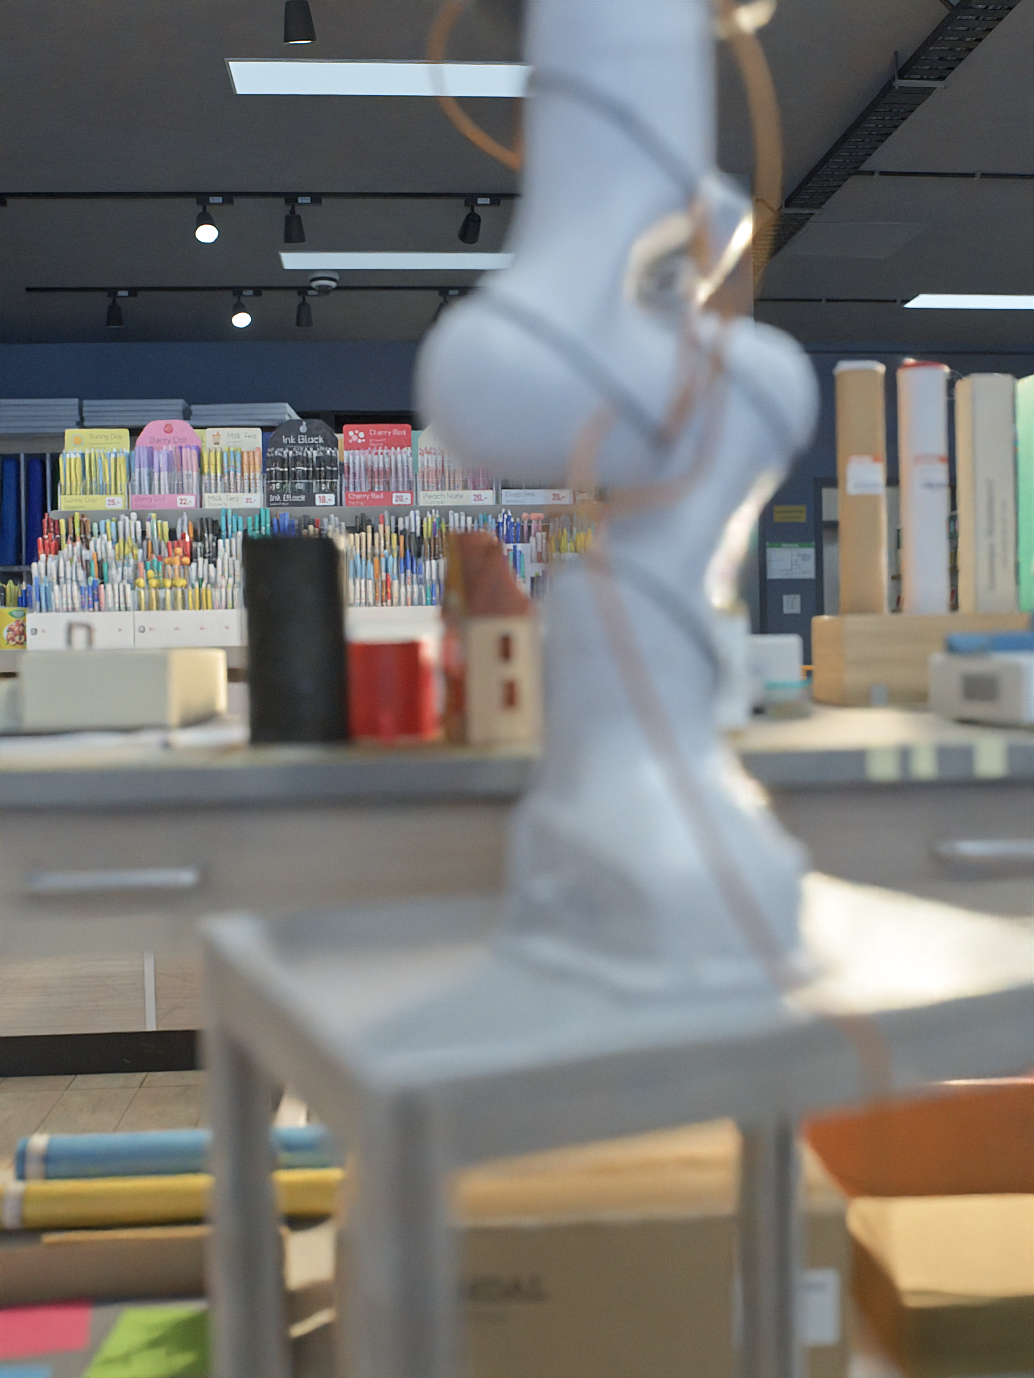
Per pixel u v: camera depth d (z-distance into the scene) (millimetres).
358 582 3310
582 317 787
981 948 819
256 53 4626
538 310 785
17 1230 1792
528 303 787
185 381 8915
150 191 5988
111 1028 3271
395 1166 606
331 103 5073
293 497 3571
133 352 8881
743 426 837
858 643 2001
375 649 1412
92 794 1188
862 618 2001
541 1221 1325
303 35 4042
